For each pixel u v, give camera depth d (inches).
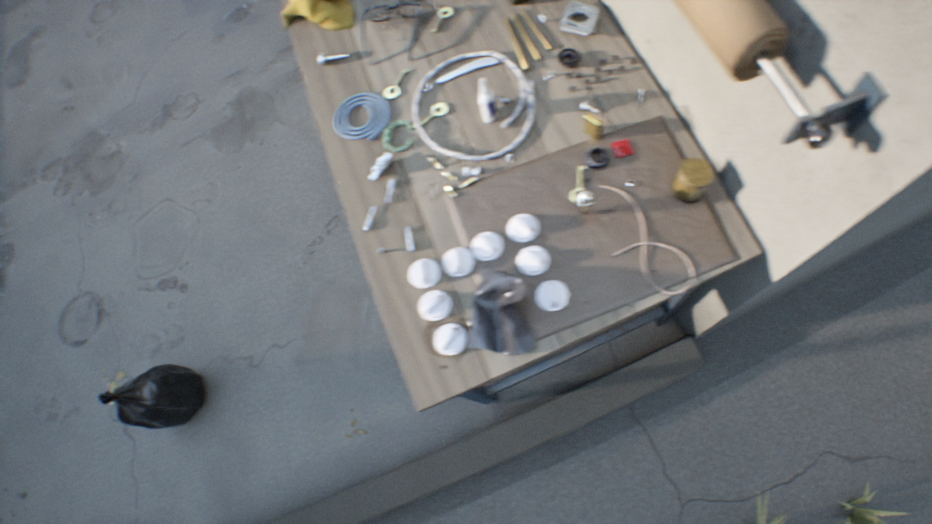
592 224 39.17
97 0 92.54
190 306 71.93
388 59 44.50
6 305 73.36
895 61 19.91
